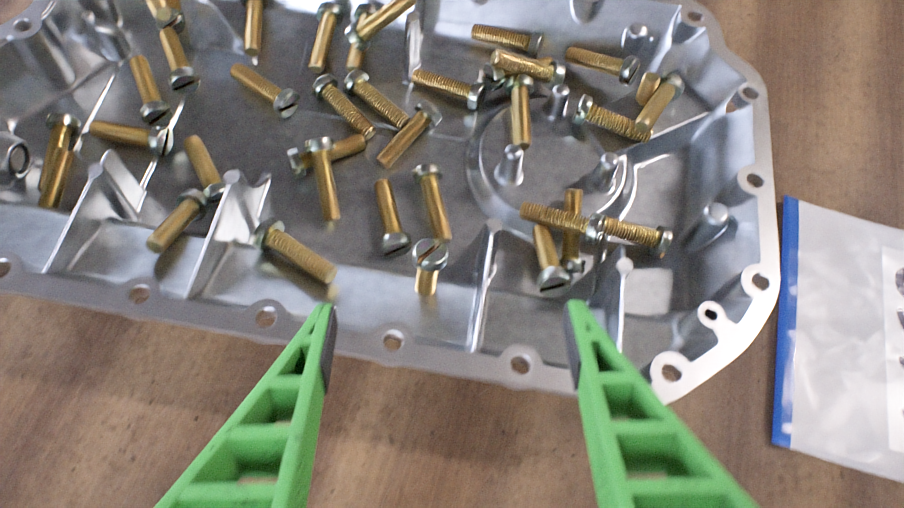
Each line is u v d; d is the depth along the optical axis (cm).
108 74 32.1
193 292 24.4
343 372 27.5
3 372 26.6
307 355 18.3
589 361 17.3
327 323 18.8
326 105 32.2
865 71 37.3
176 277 25.6
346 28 31.5
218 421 26.3
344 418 26.7
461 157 31.6
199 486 14.3
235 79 32.0
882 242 32.2
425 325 25.3
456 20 33.8
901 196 33.5
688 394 28.1
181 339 27.7
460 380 27.7
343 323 24.8
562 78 31.7
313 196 30.4
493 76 31.4
